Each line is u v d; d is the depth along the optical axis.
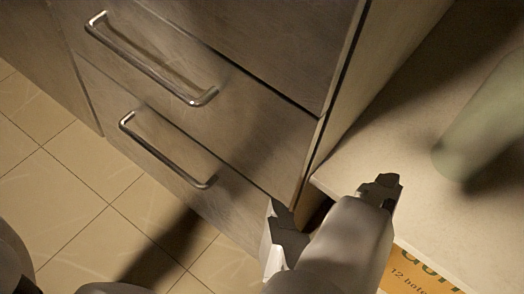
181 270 0.987
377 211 0.250
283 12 0.364
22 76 1.227
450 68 0.700
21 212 1.026
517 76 0.703
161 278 0.974
